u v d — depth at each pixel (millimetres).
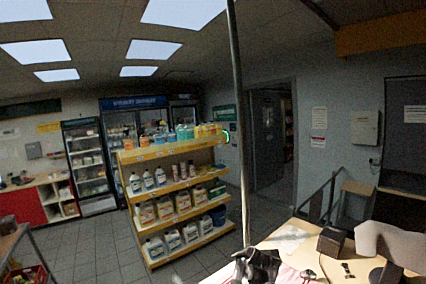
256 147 3421
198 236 2060
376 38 1148
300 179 2473
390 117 1184
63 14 823
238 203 3167
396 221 1171
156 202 1794
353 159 1797
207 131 2068
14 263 1289
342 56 1532
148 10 1044
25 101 2383
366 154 1661
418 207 1008
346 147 1853
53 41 1080
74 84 2541
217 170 2197
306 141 2306
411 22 868
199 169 2149
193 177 2015
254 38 1774
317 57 1938
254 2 1081
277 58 2430
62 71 1795
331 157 2033
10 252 803
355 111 1635
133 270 1698
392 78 1103
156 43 1648
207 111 4269
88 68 1973
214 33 1597
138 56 1928
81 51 1443
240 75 810
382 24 1067
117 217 2865
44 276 1182
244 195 912
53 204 2781
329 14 1173
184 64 2591
